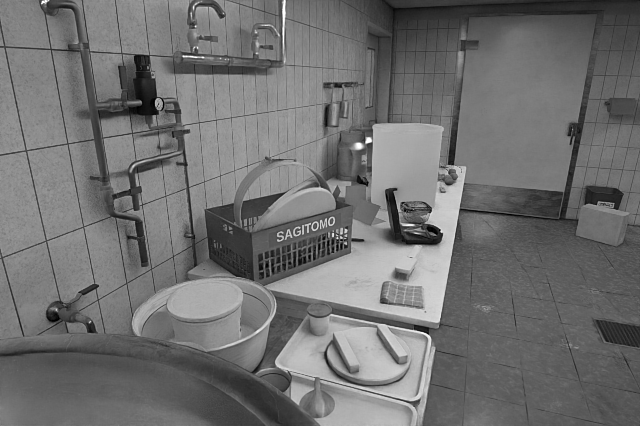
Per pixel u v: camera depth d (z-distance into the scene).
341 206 1.762
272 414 0.566
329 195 1.555
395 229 1.847
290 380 0.899
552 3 4.194
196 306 1.095
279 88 2.276
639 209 4.464
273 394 0.603
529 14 4.294
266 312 1.232
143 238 1.349
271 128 2.243
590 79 4.271
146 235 1.446
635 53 4.063
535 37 4.261
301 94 2.567
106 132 1.235
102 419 0.747
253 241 1.412
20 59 0.970
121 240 1.340
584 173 4.560
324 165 3.122
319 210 1.584
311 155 2.847
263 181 2.228
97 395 0.728
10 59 0.948
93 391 0.726
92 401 0.733
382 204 2.376
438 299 1.407
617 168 4.427
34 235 1.057
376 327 1.276
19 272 1.030
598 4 4.054
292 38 2.354
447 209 2.386
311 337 1.246
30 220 1.043
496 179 4.832
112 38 1.212
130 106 1.241
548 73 4.316
